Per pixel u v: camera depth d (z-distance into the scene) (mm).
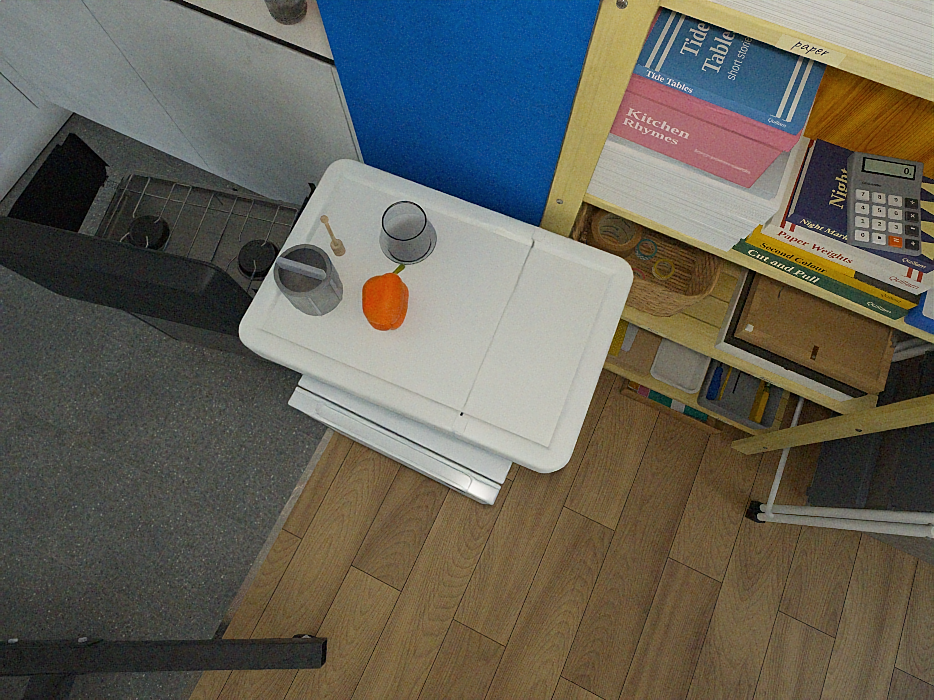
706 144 660
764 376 1130
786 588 1472
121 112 1549
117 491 1550
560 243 879
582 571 1486
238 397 1628
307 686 1408
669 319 1167
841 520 1186
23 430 1601
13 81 1633
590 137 698
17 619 1455
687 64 606
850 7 458
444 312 855
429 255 883
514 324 848
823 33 486
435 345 839
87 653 1299
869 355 1029
